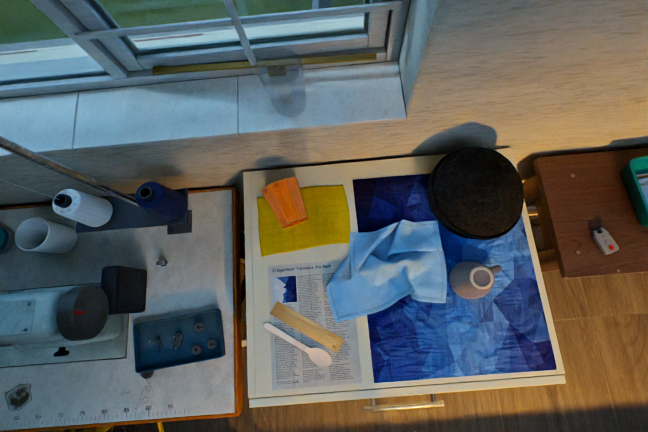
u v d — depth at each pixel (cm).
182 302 88.1
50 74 67.2
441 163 77.3
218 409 81.6
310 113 66.3
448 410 147.0
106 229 78.5
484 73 55.8
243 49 63.9
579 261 82.8
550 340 73.1
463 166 69.4
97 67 71.6
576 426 143.6
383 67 68.2
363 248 78.2
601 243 82.4
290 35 63.3
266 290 78.2
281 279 78.7
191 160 79.0
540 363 72.1
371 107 66.1
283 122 66.1
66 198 68.8
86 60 72.7
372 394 72.2
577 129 79.5
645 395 145.4
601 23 47.0
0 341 66.0
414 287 76.8
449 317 75.1
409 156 87.1
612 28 48.1
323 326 75.8
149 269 90.6
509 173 68.0
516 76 57.3
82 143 66.7
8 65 73.3
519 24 45.9
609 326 152.6
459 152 73.6
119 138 66.7
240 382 84.9
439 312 75.4
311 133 71.0
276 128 65.8
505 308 75.1
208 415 81.5
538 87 61.1
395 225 78.5
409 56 59.0
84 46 58.5
